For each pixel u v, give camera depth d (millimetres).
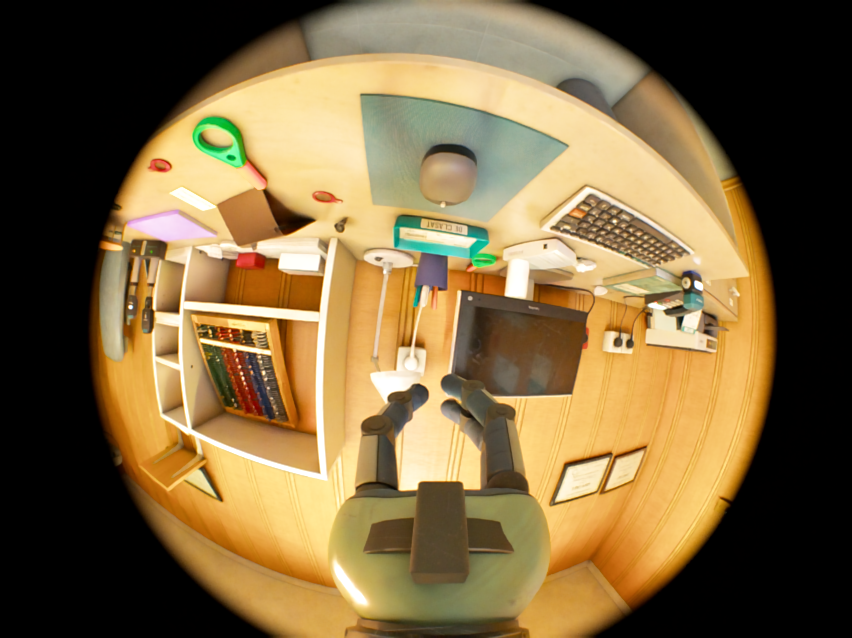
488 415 129
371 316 741
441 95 123
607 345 803
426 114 145
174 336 546
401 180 261
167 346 507
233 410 660
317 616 525
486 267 667
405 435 768
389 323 747
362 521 64
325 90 108
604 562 812
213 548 639
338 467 750
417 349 715
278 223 395
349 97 121
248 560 706
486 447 111
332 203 329
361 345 741
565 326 653
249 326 518
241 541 705
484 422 136
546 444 826
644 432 903
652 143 338
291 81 88
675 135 240
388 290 742
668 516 563
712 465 434
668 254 259
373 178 256
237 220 289
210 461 684
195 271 487
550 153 168
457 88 114
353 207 347
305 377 727
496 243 462
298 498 740
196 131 87
